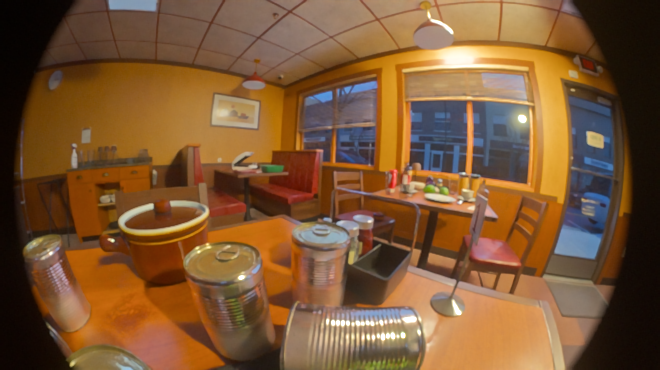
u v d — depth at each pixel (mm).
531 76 741
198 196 615
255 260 143
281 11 1180
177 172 2087
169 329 119
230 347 108
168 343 100
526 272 910
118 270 165
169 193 529
